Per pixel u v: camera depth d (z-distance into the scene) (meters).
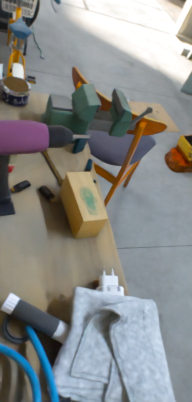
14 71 1.632
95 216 0.564
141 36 3.998
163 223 1.902
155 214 1.930
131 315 0.479
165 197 2.067
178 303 1.564
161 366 0.468
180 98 3.154
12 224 0.578
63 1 3.898
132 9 4.661
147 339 0.485
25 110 0.815
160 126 1.180
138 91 2.945
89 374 0.435
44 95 0.889
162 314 1.494
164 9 5.311
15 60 1.882
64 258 0.568
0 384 0.410
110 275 0.576
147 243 1.756
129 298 0.507
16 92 0.770
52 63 2.754
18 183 0.635
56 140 0.496
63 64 2.808
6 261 0.527
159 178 2.178
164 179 2.190
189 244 1.858
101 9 4.182
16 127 0.456
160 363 0.470
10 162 0.516
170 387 0.457
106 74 2.958
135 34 3.972
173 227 1.908
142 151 1.528
